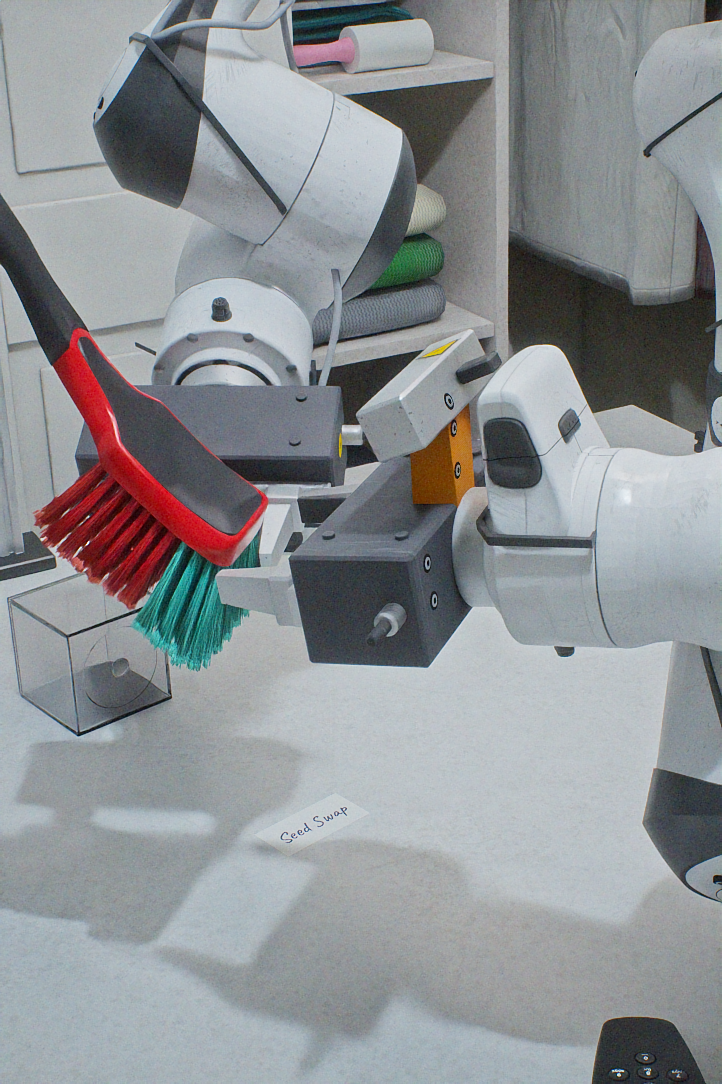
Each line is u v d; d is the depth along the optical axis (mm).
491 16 1993
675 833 736
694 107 1182
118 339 1560
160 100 890
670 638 725
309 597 738
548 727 1124
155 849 1008
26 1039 858
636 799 1041
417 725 1132
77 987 894
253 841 1013
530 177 2242
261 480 891
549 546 709
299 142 916
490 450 713
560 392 733
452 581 753
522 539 712
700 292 2191
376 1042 847
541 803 1041
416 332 2111
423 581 723
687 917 932
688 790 733
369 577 721
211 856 1000
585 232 2153
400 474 801
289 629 1267
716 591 687
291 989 887
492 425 708
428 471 753
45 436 1560
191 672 1210
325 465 880
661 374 2506
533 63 2176
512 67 2241
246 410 905
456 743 1109
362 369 2502
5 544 1372
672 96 1192
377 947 917
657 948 908
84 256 1509
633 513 704
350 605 731
